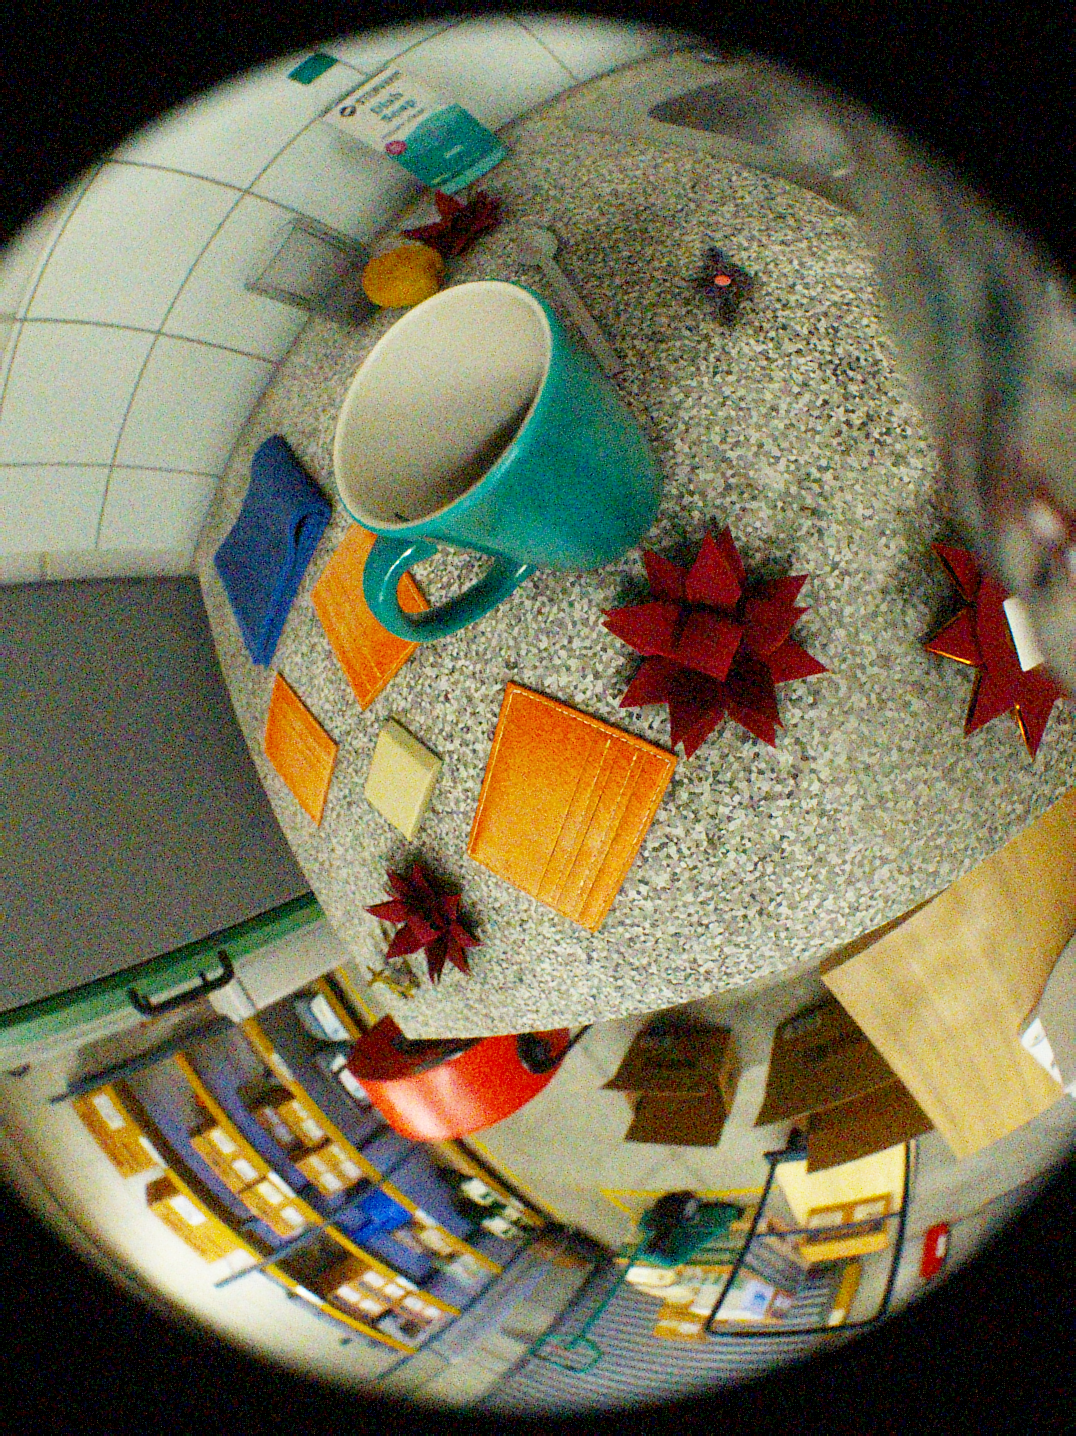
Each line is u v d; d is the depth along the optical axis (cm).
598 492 11.3
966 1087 11.9
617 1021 126.2
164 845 30.4
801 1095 62.8
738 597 13.4
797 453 12.4
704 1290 60.0
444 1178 191.2
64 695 27.5
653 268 12.9
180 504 36.4
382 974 30.3
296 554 26.7
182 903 28.9
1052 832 11.1
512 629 19.9
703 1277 65.6
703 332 12.8
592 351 15.5
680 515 15.3
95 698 30.5
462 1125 74.3
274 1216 94.2
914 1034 15.7
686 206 10.6
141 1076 128.3
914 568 10.8
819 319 10.0
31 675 24.6
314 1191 145.8
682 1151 117.6
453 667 22.0
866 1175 56.8
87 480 24.4
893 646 11.8
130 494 30.1
